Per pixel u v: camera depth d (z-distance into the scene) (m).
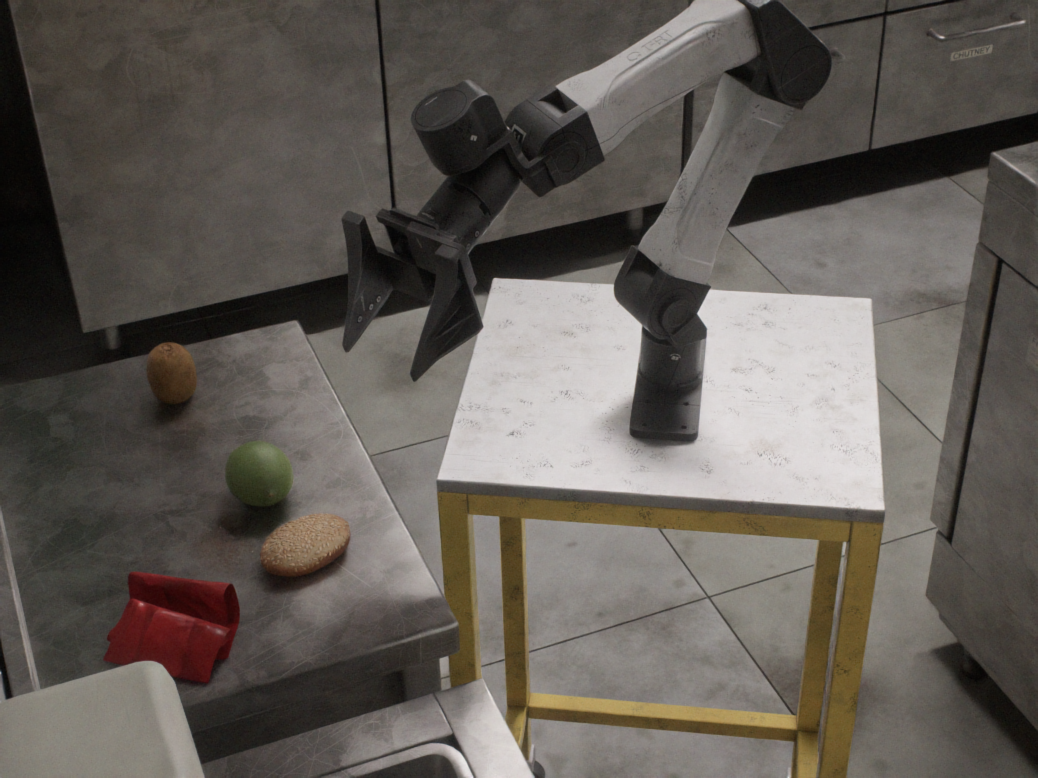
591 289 1.854
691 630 2.666
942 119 3.713
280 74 2.999
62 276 3.604
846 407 1.663
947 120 3.720
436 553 2.833
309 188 3.156
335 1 2.960
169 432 1.673
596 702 2.268
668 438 1.624
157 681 0.757
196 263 3.153
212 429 1.676
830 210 3.762
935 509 2.475
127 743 0.724
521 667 2.219
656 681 2.576
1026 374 2.167
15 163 3.726
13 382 3.280
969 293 2.247
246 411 1.699
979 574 2.402
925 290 3.478
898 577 2.757
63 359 3.342
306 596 1.470
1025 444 2.209
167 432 1.673
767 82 1.505
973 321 2.255
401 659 1.436
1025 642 2.329
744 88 1.526
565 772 2.431
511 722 2.242
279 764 1.311
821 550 2.020
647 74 1.446
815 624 2.097
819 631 2.103
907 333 3.348
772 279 3.528
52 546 1.534
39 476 1.620
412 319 3.433
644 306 1.595
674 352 1.644
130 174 2.997
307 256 3.239
